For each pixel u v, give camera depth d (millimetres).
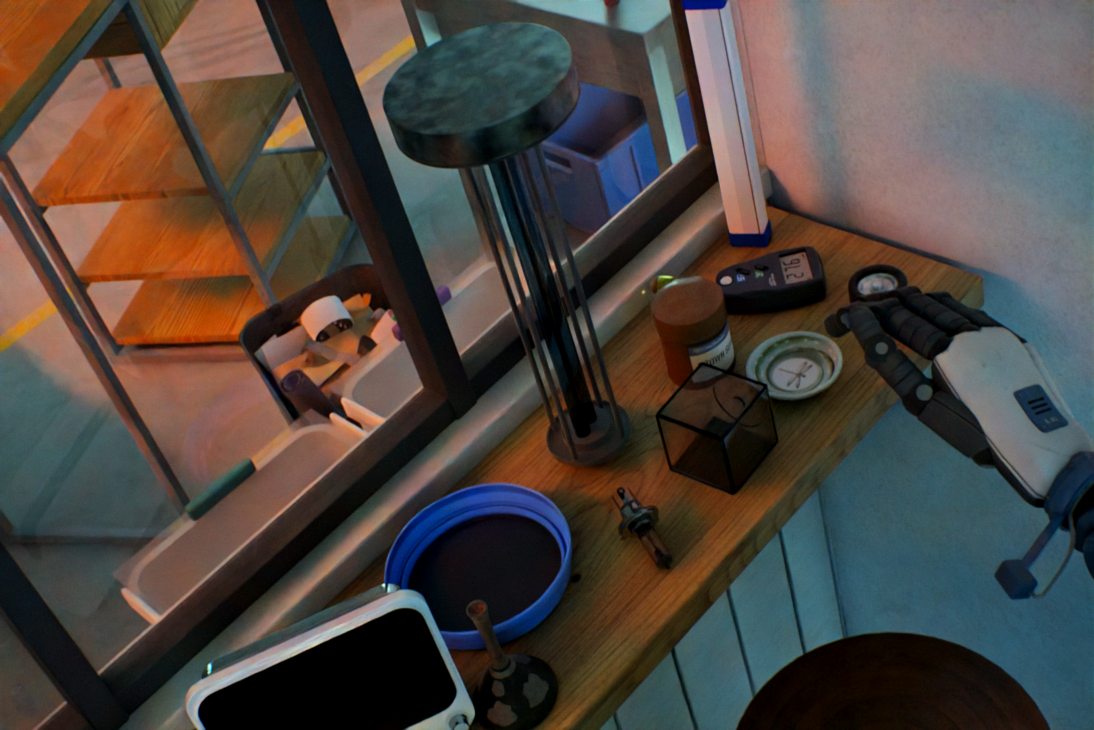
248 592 1404
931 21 1420
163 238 3443
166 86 2934
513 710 1260
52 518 3215
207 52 4661
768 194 1740
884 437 1904
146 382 3488
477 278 2430
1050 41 1339
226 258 3318
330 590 1429
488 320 2480
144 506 3171
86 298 3441
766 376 1499
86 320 3737
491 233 1329
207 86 3458
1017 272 1552
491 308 2476
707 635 2001
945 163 1525
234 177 3158
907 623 2158
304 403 2426
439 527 1452
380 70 4305
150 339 3511
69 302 2621
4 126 2467
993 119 1443
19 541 3179
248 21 4750
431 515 1453
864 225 1672
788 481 1403
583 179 3030
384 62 4334
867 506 2035
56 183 3297
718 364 1507
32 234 2529
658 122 2544
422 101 1200
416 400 1525
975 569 1950
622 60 2513
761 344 1515
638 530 1375
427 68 1236
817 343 1506
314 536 1442
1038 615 1916
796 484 1405
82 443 3380
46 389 3565
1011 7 1345
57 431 3435
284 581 1426
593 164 2952
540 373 1555
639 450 1481
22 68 2560
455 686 1253
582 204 3094
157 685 1361
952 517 1912
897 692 1540
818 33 1533
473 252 3548
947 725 1499
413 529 1443
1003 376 1167
